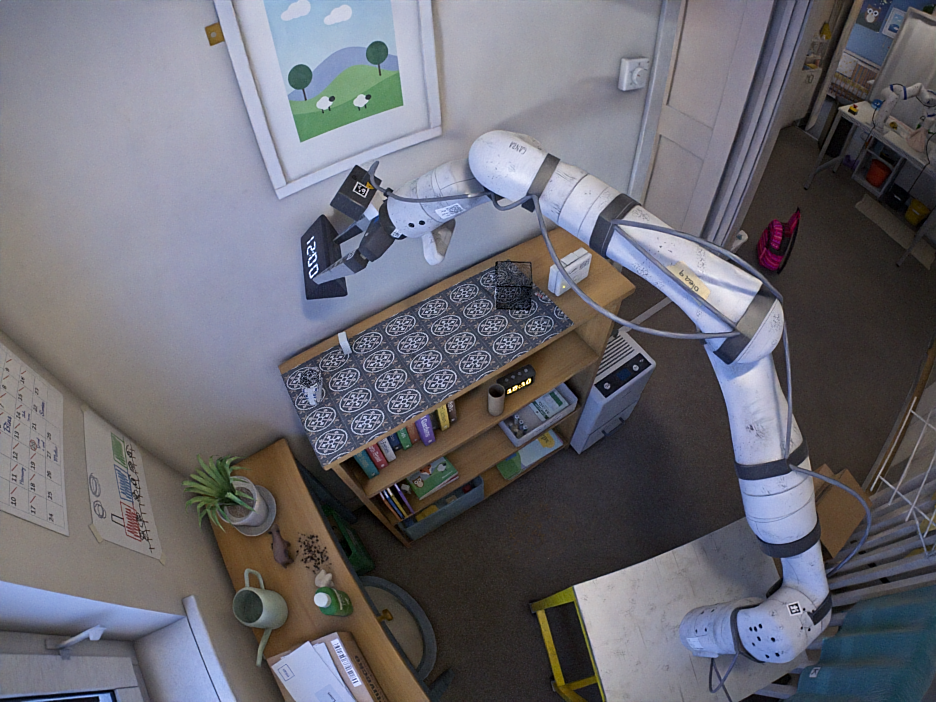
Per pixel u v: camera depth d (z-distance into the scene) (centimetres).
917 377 193.2
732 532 74.1
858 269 251.6
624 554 158.9
